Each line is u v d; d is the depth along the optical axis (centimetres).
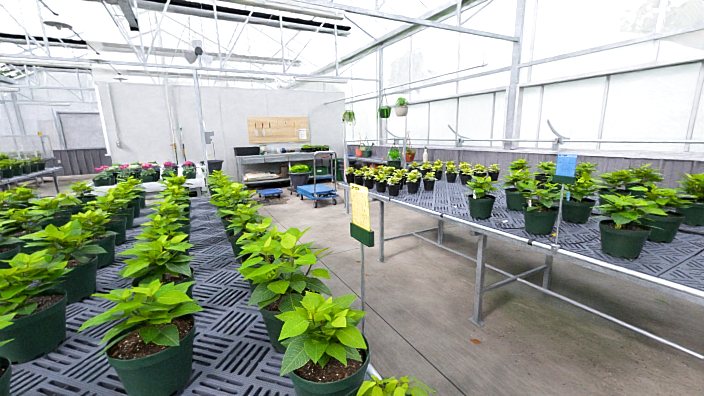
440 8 514.2
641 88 316.7
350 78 667.0
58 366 74.2
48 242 100.5
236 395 64.4
